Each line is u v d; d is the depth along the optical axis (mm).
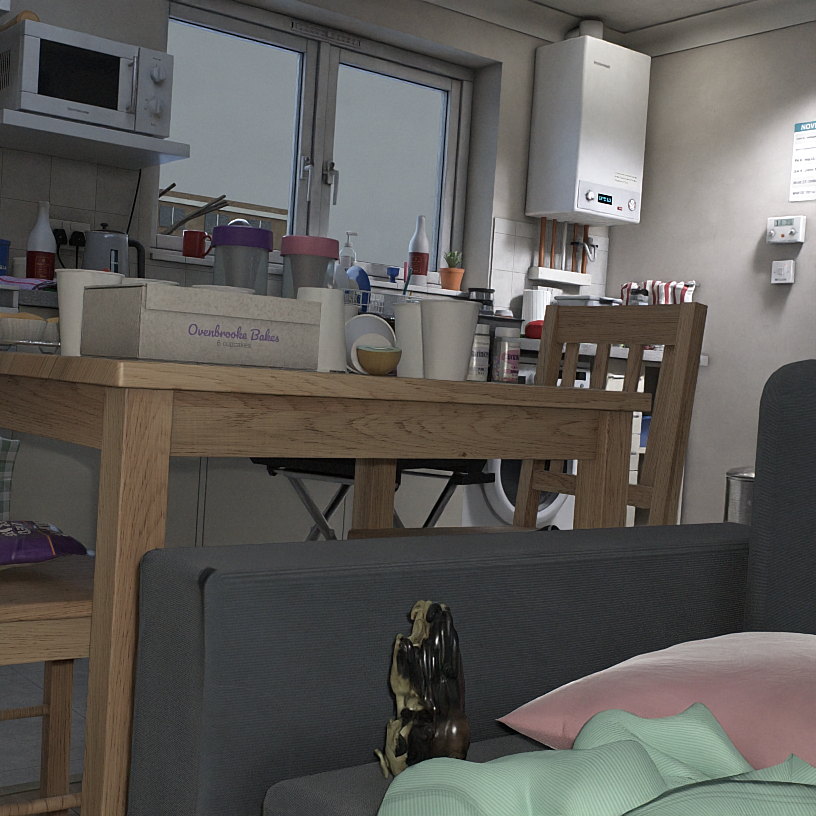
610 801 674
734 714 852
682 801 663
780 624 1244
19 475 3034
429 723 881
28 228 3564
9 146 3478
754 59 4600
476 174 4828
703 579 1282
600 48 4655
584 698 924
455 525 3979
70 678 1805
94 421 1415
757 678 897
